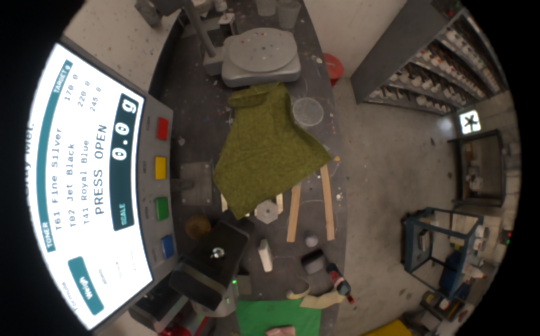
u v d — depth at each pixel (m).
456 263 0.894
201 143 0.405
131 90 0.139
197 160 0.400
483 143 0.813
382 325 1.068
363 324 1.094
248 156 0.389
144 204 0.170
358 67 1.176
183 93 0.422
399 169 1.291
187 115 0.414
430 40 0.368
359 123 1.337
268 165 0.392
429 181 1.274
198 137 0.407
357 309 1.133
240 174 0.390
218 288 0.158
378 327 1.068
